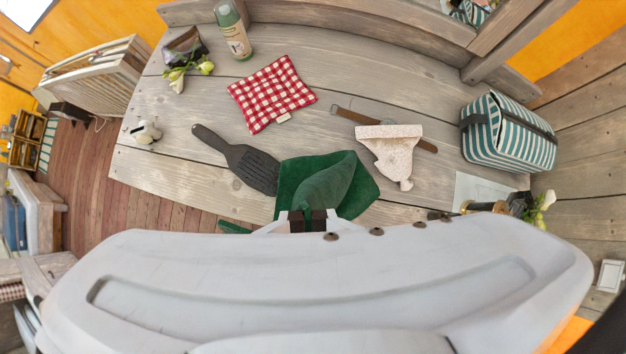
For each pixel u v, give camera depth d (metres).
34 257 0.571
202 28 0.414
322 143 0.381
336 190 0.222
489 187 0.377
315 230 0.116
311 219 0.126
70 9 0.237
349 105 0.391
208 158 0.375
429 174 0.378
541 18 0.130
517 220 0.063
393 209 0.369
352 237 0.075
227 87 0.382
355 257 0.062
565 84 0.250
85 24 0.369
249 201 0.367
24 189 0.697
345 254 0.064
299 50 0.405
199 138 0.362
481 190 0.375
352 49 0.407
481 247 0.057
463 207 0.361
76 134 1.252
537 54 0.304
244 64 0.400
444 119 0.393
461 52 0.351
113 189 1.202
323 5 0.340
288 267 0.059
